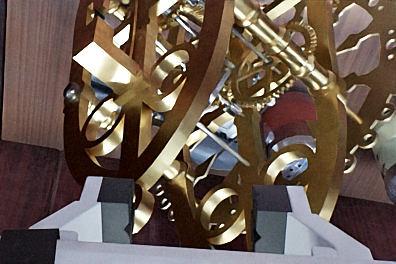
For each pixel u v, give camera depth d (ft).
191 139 1.246
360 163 2.374
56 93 2.371
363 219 2.402
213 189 1.087
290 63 0.999
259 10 0.958
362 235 2.344
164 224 2.303
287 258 0.498
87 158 0.927
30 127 2.491
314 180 0.925
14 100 2.419
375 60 2.104
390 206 2.463
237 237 2.288
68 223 0.602
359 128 1.027
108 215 0.642
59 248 0.522
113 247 0.522
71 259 0.508
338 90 0.999
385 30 1.117
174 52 0.919
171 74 1.445
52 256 0.502
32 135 2.515
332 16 1.157
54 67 2.300
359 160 2.366
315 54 1.096
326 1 1.172
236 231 1.004
